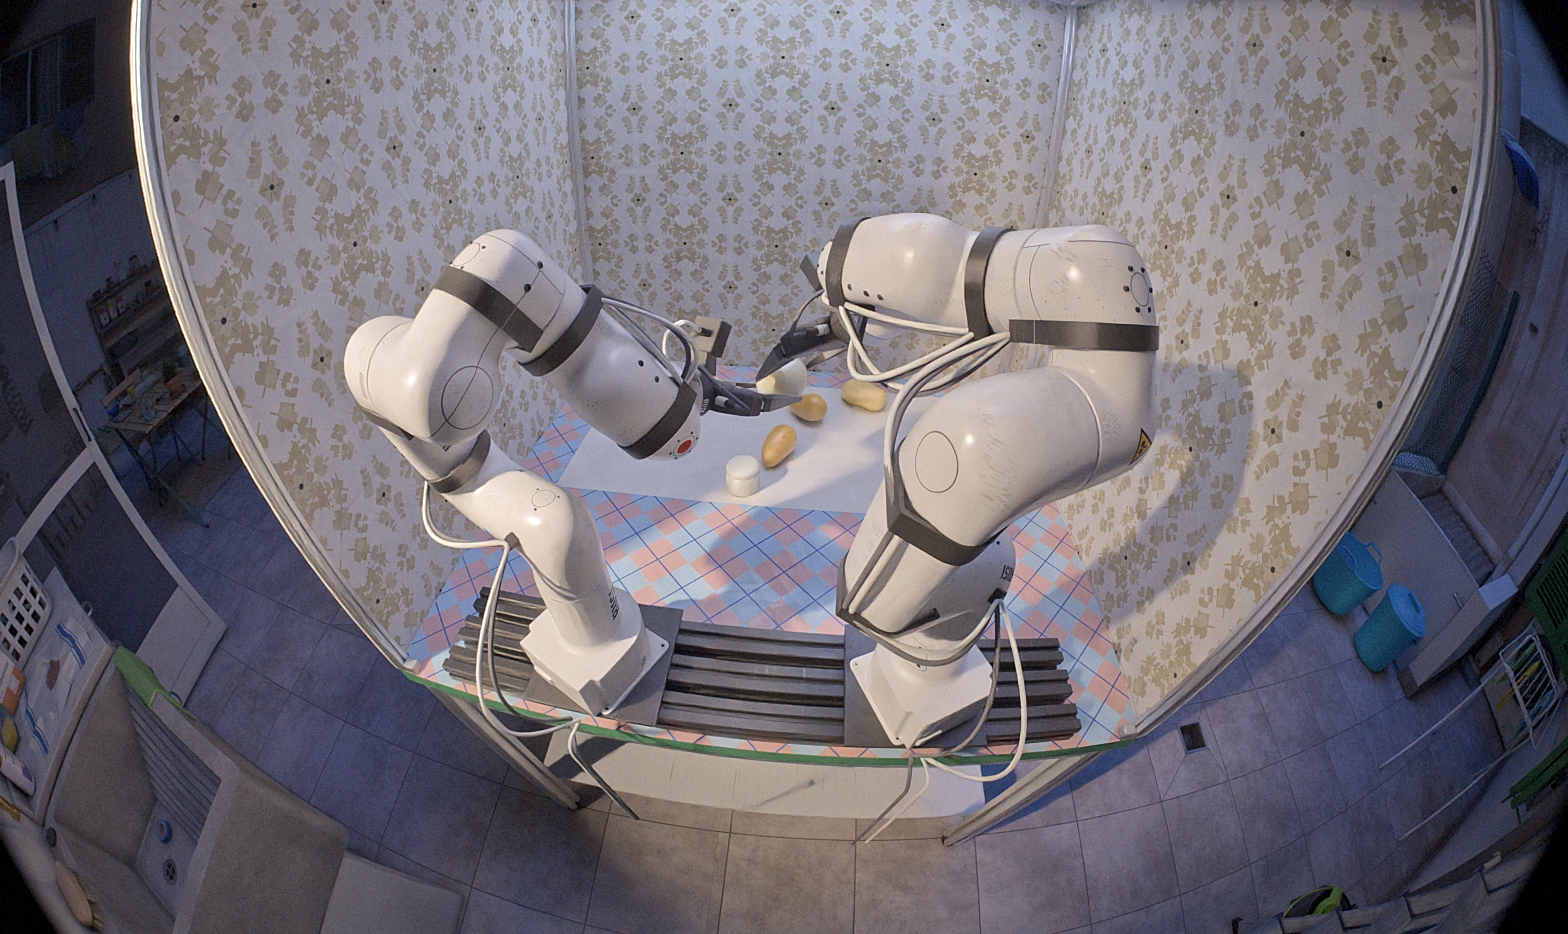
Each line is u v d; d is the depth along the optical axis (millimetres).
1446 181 117
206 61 170
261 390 363
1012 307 298
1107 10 594
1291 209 331
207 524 1684
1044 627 708
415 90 490
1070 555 828
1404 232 184
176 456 2115
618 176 1043
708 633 662
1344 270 272
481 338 298
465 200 679
